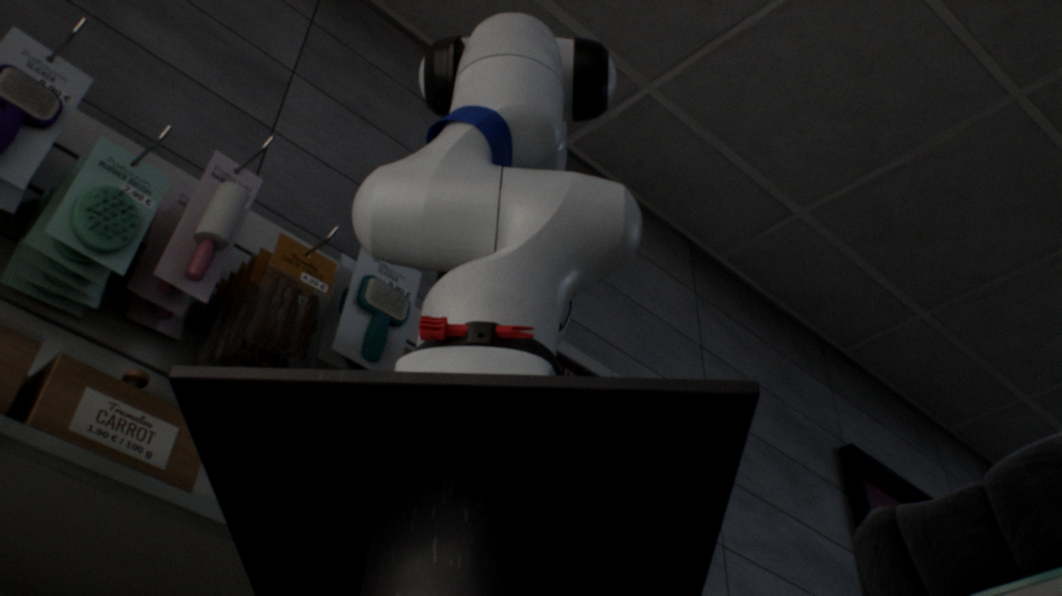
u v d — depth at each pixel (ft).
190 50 6.188
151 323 4.778
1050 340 10.661
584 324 7.655
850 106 8.539
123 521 3.392
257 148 6.147
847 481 9.322
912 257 9.819
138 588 3.745
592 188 3.162
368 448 2.264
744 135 8.788
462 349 2.352
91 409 3.391
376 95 7.322
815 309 10.394
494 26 3.662
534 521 2.309
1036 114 8.583
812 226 9.582
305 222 6.101
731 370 8.918
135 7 6.048
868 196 9.264
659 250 9.161
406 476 2.344
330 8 7.496
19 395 3.481
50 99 4.446
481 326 2.621
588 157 9.036
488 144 3.299
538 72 3.510
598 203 3.131
